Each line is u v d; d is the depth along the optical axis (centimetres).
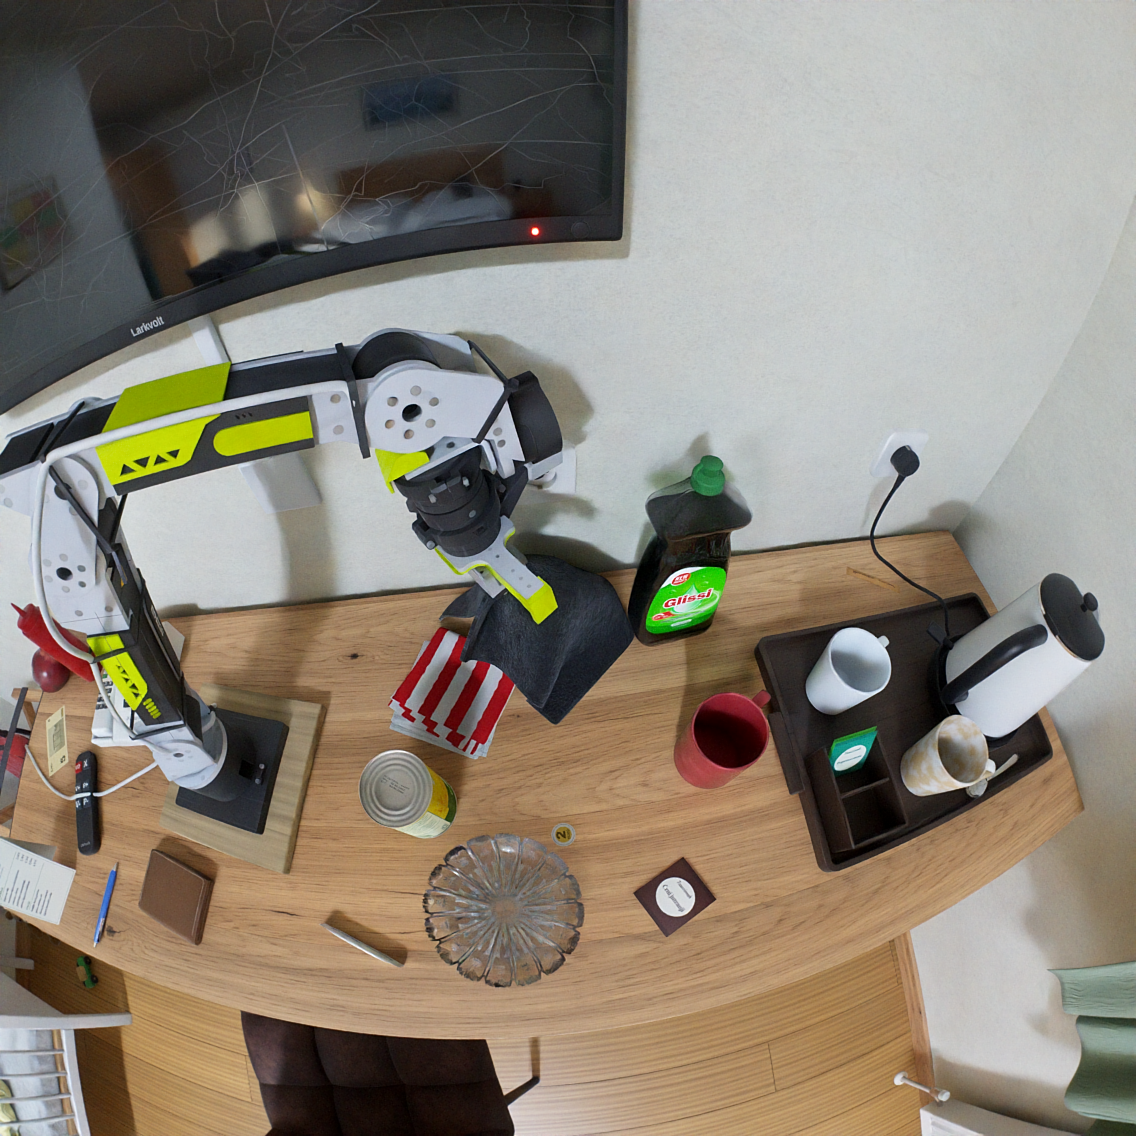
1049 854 45.4
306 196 21.2
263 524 52.3
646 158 27.9
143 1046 52.2
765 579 65.3
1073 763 44.8
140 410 17.9
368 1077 41.5
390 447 25.7
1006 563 62.3
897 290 37.3
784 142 26.4
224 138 16.3
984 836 39.5
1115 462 37.5
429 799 38.7
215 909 36.4
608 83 18.7
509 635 53.3
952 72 17.8
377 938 37.4
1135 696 34.6
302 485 47.7
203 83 12.9
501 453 30.3
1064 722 48.1
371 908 39.4
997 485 62.6
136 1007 60.1
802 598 63.1
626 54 17.2
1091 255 28.8
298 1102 35.5
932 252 33.3
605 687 56.0
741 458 55.1
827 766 43.5
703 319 40.1
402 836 44.7
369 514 54.2
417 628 61.2
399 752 41.4
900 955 78.1
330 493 50.6
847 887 39.2
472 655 52.5
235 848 40.2
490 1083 43.6
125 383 32.9
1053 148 20.0
